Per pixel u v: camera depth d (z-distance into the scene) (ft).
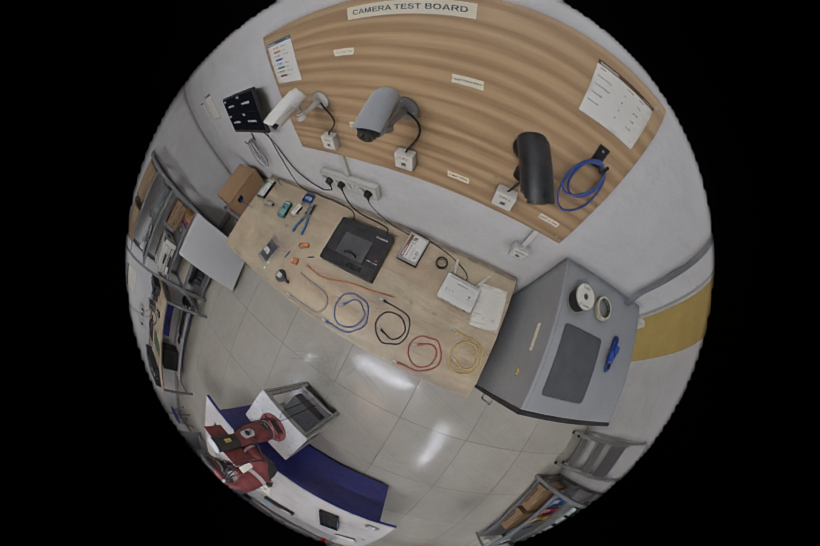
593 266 2.159
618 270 1.899
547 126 1.148
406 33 0.879
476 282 3.428
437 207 2.854
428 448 4.433
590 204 1.470
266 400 2.944
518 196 1.925
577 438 4.071
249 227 3.797
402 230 3.737
